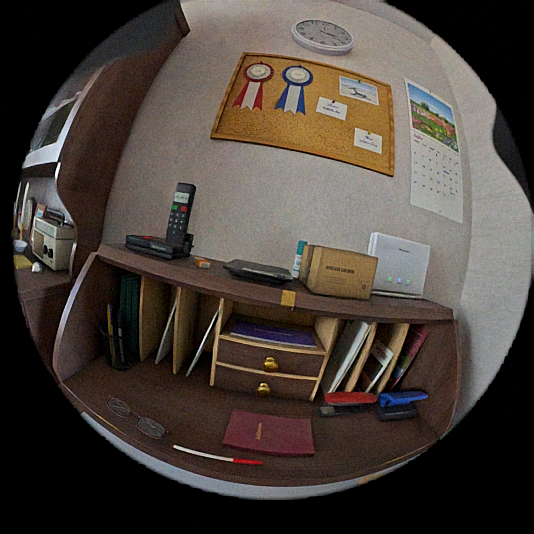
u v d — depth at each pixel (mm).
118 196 658
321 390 492
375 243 514
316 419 365
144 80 578
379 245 513
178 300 441
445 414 230
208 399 382
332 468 198
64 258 499
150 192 658
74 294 301
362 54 671
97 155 506
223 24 671
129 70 464
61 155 341
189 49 668
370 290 427
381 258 513
